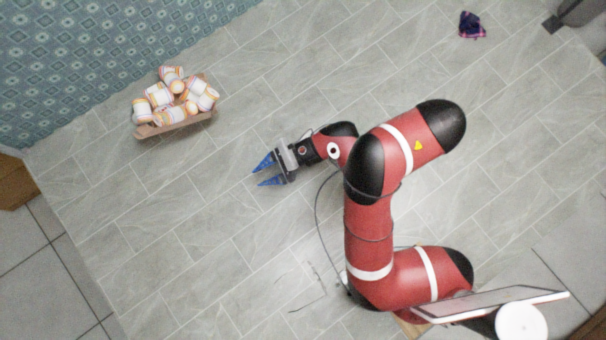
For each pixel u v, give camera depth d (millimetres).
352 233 727
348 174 659
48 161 1318
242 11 1422
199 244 1261
